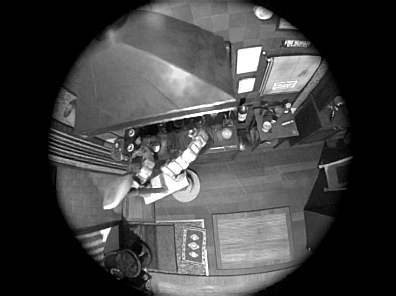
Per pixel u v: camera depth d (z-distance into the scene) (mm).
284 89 1220
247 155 2241
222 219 2058
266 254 1800
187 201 2190
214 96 650
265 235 1877
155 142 1517
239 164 2228
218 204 2132
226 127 1486
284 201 1952
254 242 1882
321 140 1914
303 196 1910
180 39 618
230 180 2191
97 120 750
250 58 962
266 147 2214
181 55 585
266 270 1735
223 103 683
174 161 945
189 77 584
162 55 537
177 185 1461
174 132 1595
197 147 978
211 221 2086
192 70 586
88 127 788
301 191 1935
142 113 722
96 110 699
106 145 2292
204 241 2014
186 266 1970
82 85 586
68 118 1088
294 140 1971
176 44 594
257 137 2105
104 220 2430
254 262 1802
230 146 1400
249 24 720
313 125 1465
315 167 1975
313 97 1374
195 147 969
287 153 2122
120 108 696
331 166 1736
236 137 1435
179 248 2064
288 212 1895
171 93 639
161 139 1604
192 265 1959
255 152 2228
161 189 1355
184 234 2097
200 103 678
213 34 763
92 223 2464
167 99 659
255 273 1751
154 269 2028
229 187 2166
